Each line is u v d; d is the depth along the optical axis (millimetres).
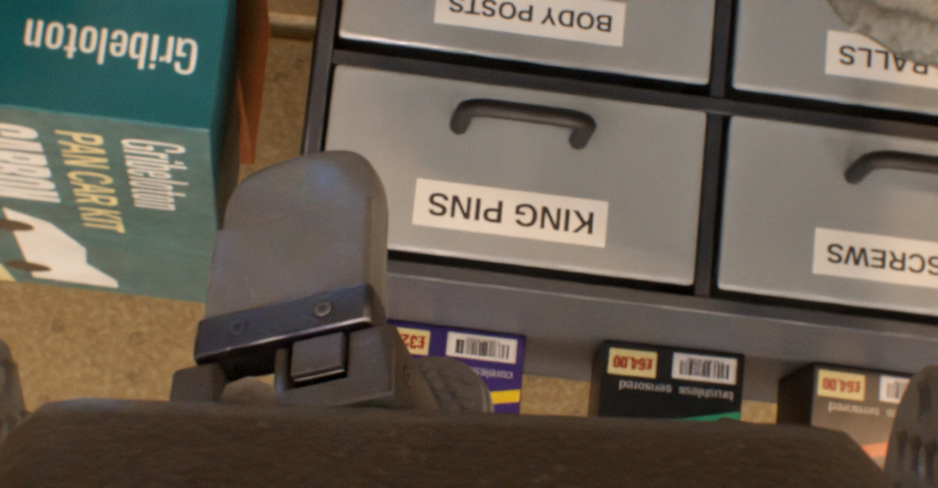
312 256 505
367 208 511
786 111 840
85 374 1128
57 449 76
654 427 79
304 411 79
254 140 1054
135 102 762
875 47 844
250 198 528
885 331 825
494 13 830
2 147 809
